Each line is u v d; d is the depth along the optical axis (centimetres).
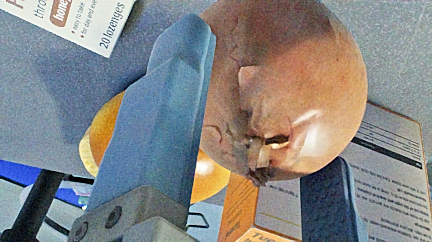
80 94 35.1
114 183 10.0
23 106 37.7
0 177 123.4
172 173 9.9
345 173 17.9
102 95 34.7
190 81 12.0
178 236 7.5
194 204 259.7
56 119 38.3
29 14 26.2
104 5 24.8
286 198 23.5
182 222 9.1
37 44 31.6
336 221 16.5
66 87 34.7
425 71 27.5
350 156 26.8
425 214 26.4
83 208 130.5
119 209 8.9
